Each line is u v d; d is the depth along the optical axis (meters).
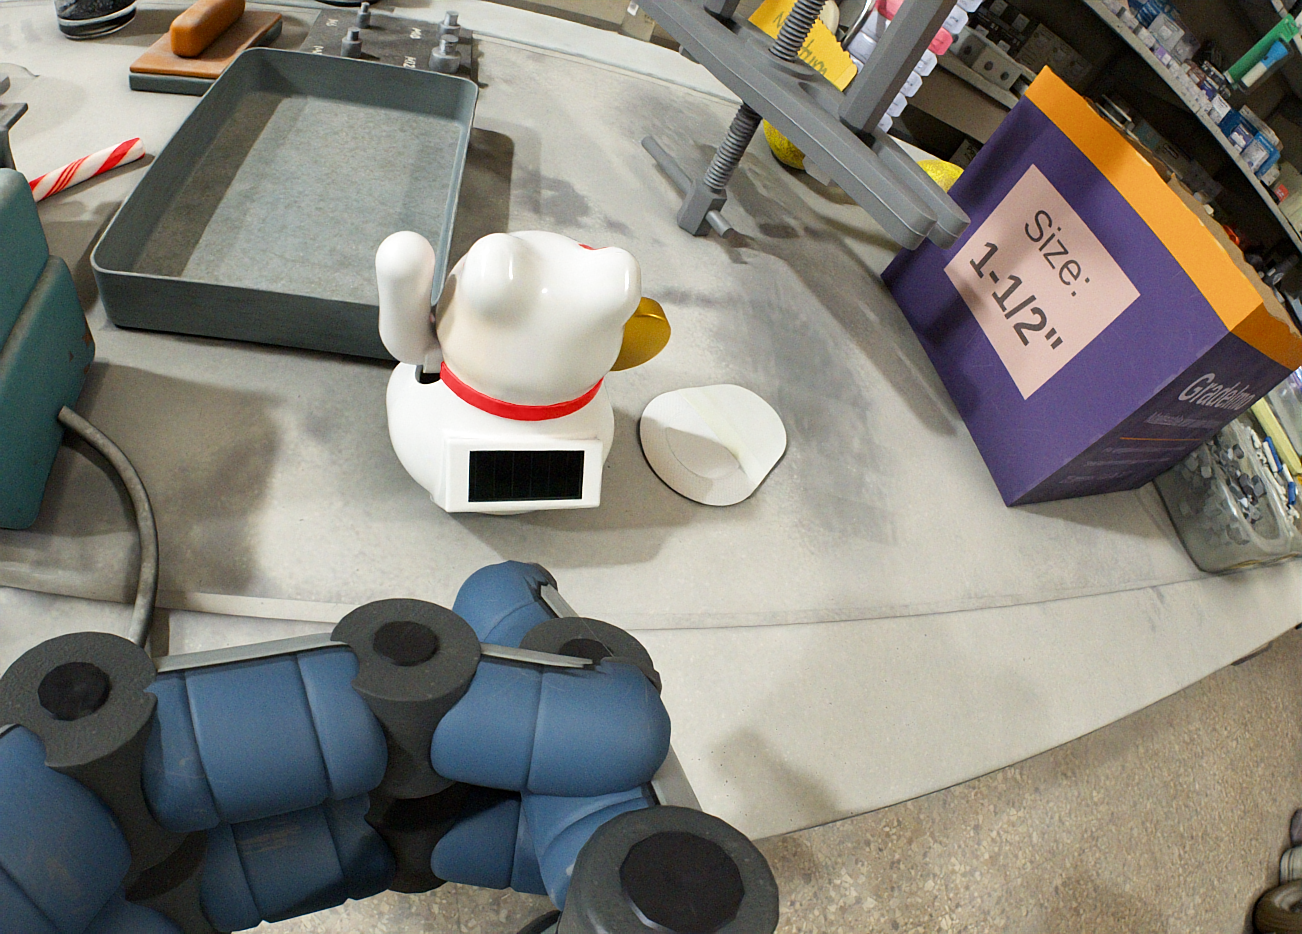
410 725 0.057
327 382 0.232
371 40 0.373
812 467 0.303
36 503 0.150
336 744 0.053
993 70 1.243
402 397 0.200
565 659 0.068
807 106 0.262
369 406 0.234
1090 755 1.309
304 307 0.216
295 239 0.262
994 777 1.178
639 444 0.272
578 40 0.483
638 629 0.223
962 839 1.069
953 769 0.230
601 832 0.057
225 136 0.282
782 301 0.371
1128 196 0.263
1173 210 0.241
